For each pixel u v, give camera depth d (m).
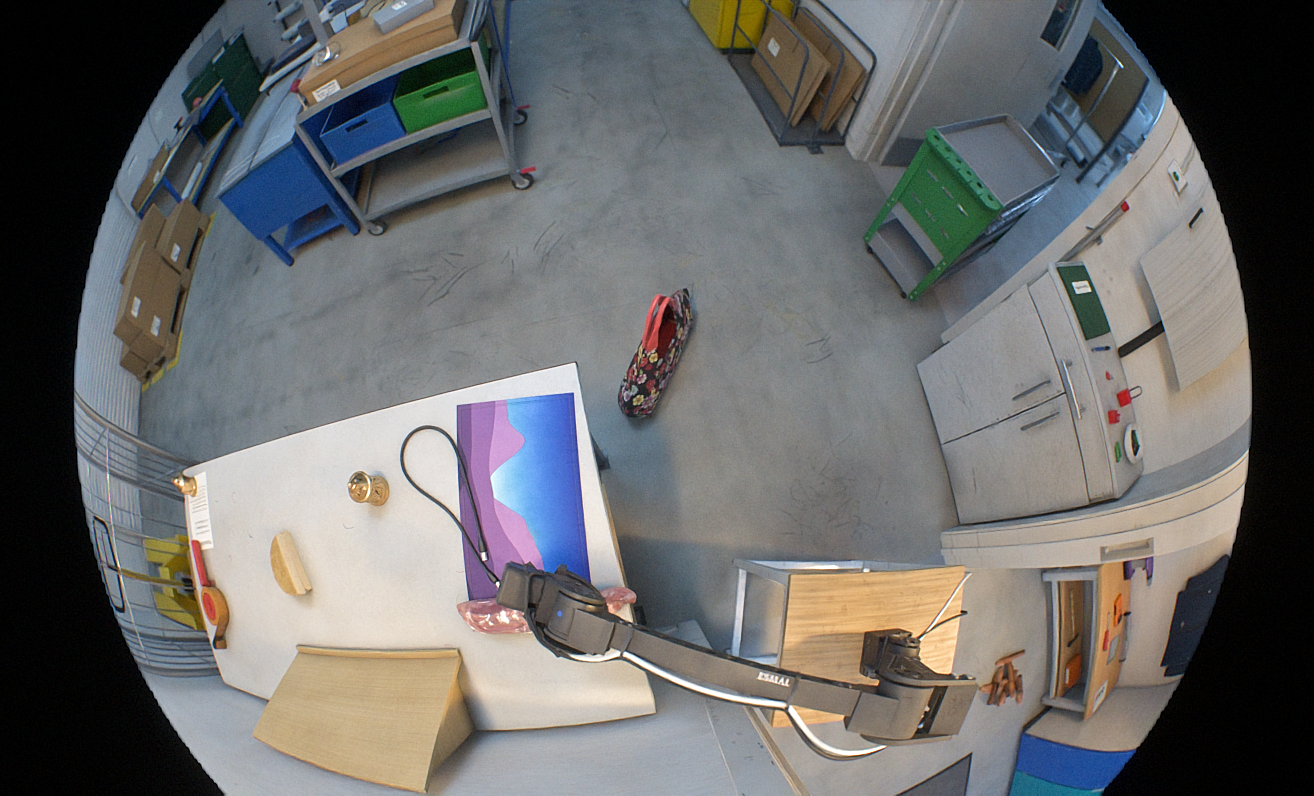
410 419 0.813
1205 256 0.277
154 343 1.393
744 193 1.936
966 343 1.334
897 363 1.740
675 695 0.806
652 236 1.854
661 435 1.635
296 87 1.175
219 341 1.685
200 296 1.768
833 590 0.868
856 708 0.374
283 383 1.636
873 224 1.704
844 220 1.923
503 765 0.537
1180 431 0.552
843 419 1.670
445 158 1.782
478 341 1.710
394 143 1.366
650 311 1.243
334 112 1.261
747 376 1.703
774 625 1.464
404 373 1.667
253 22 1.602
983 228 1.188
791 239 1.877
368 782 0.390
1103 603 1.014
